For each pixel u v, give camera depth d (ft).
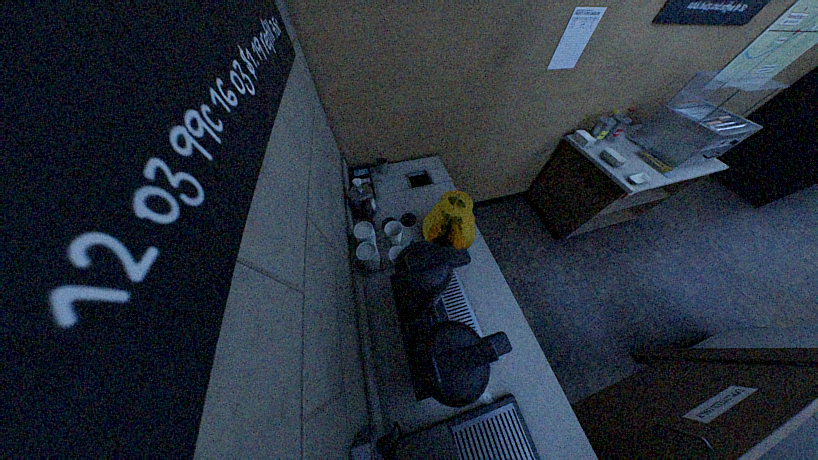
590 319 5.284
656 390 3.193
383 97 3.419
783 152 6.760
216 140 0.679
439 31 2.832
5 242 0.236
